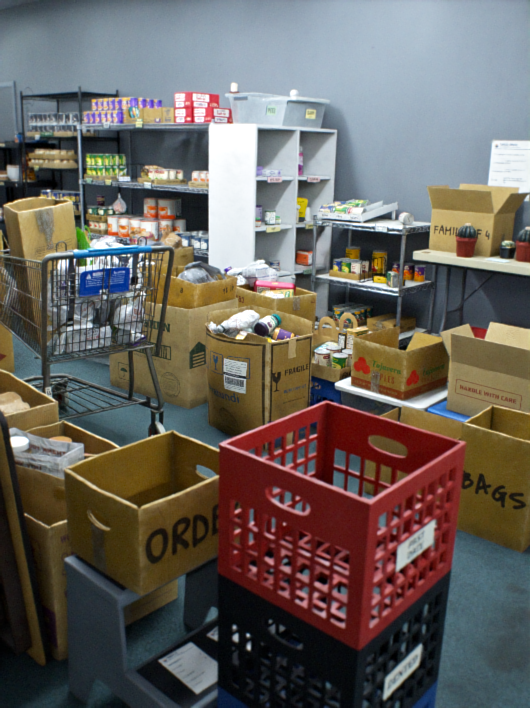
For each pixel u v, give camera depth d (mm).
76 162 7573
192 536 1594
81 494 1593
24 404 2453
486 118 4440
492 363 2788
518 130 4317
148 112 5809
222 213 4900
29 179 7718
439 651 1439
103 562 1589
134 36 6560
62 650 1881
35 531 1811
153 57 6436
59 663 1875
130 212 7017
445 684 1838
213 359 3226
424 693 1425
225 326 3356
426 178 4805
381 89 4909
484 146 4484
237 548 1308
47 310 2804
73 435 2432
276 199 5106
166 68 6346
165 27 6256
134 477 1806
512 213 4269
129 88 6747
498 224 4146
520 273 3844
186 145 6356
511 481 2436
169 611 2106
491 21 4300
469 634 2037
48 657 1830
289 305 3949
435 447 1358
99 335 2917
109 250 2718
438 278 4887
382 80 4890
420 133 4771
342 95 5135
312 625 1214
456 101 4554
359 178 5172
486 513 2527
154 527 1498
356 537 1110
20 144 7437
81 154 6674
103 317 2985
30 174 7728
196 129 5908
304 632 1231
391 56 4807
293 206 5011
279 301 3907
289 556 1418
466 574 2334
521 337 3018
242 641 1352
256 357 3125
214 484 1611
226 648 1391
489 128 4439
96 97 7083
